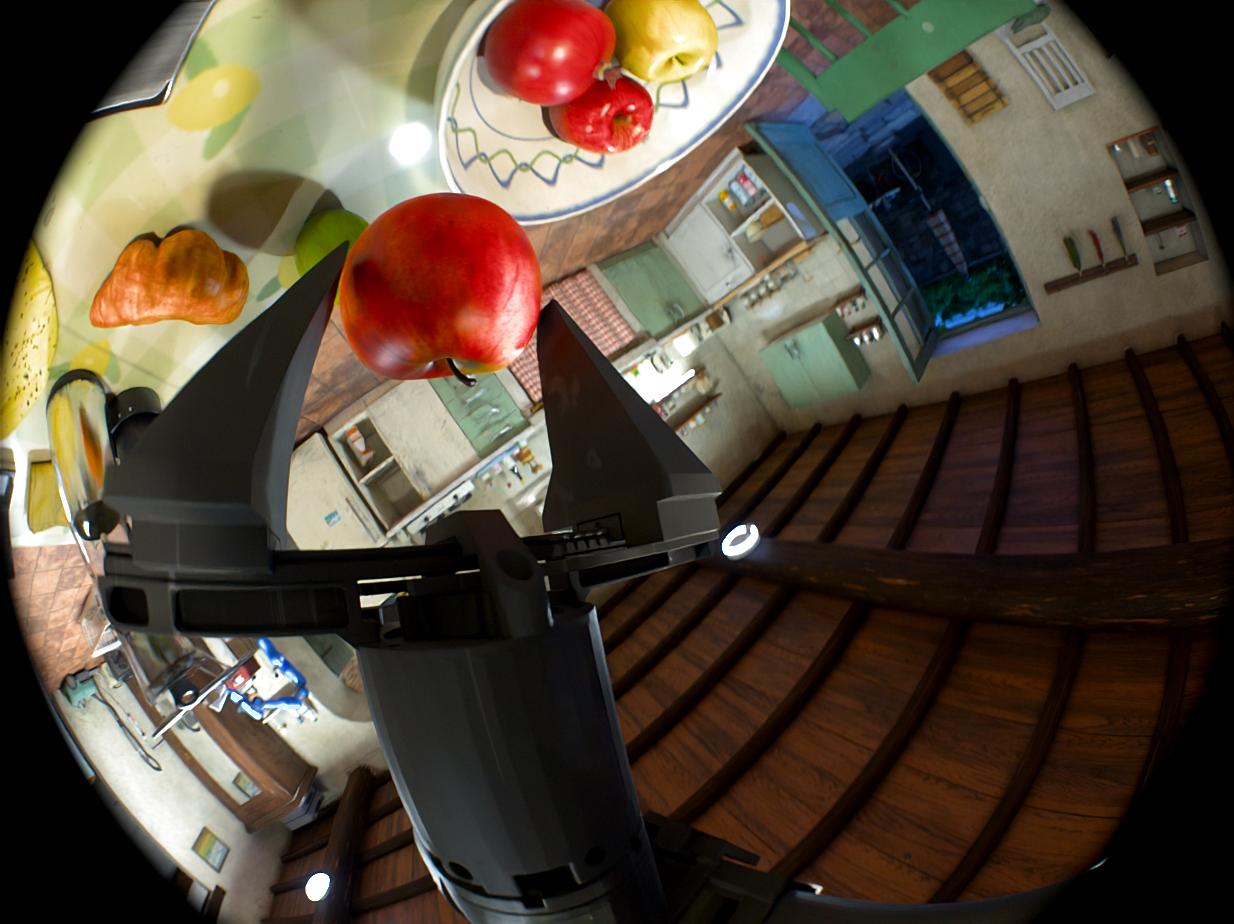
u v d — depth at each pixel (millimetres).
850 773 821
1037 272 1211
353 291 82
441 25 105
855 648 1298
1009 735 504
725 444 3797
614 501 109
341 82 101
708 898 62
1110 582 417
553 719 55
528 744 50
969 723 659
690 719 1513
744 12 139
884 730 882
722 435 3795
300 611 52
